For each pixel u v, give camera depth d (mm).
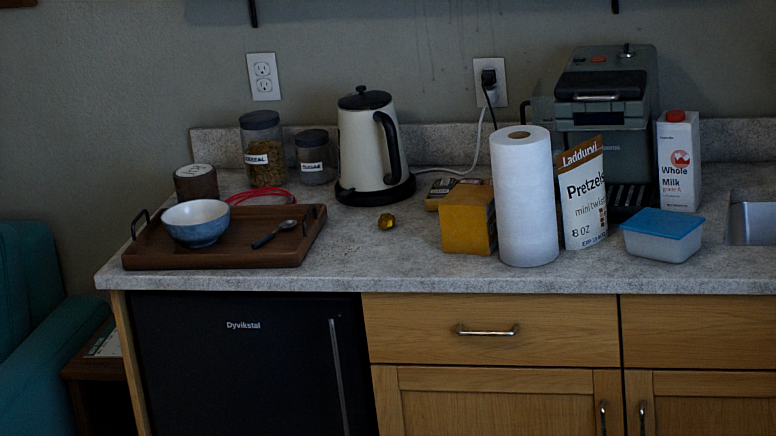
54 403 3651
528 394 3141
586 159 3098
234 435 3391
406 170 3473
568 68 3240
